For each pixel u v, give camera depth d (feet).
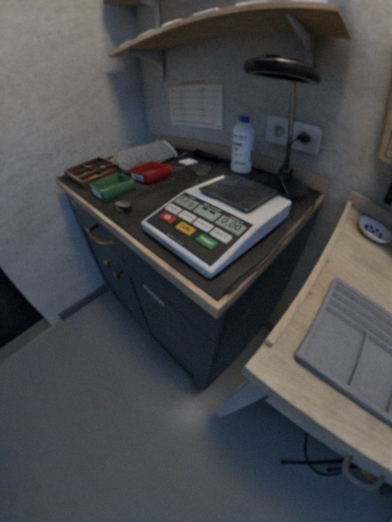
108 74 2.162
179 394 2.996
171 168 1.977
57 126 2.191
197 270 1.083
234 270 1.069
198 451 2.318
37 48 1.251
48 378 3.115
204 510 1.594
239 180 1.409
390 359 0.589
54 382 3.072
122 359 3.457
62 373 3.213
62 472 1.907
